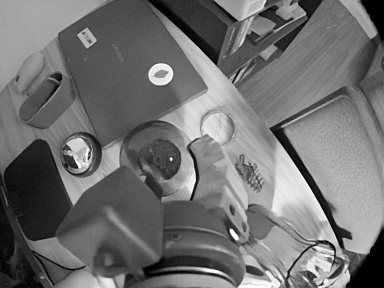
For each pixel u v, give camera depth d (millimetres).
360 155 214
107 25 390
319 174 337
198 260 51
